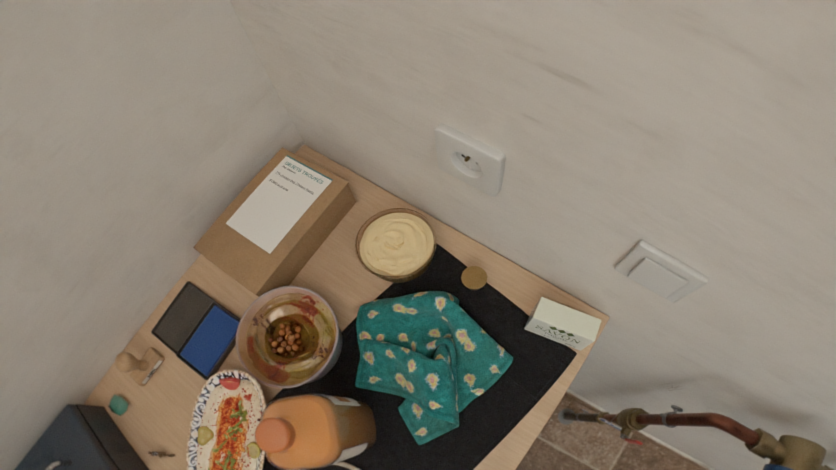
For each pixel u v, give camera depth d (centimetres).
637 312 55.7
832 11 14.9
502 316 61.5
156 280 59.2
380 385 56.7
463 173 48.5
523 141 38.9
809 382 43.2
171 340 59.0
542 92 32.0
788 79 19.3
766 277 33.8
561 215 46.3
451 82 37.2
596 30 24.4
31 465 42.4
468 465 52.9
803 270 30.1
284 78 55.8
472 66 33.8
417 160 54.9
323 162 72.8
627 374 82.9
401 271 60.2
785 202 26.2
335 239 66.8
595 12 23.3
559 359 58.9
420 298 57.8
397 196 70.7
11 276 36.2
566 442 134.4
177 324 60.1
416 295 58.2
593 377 101.2
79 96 35.0
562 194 42.7
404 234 62.8
